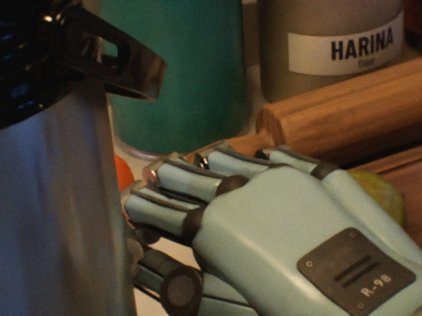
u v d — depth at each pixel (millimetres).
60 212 398
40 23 369
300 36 916
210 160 572
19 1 363
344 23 904
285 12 915
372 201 516
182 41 855
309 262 478
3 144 373
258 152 577
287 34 923
